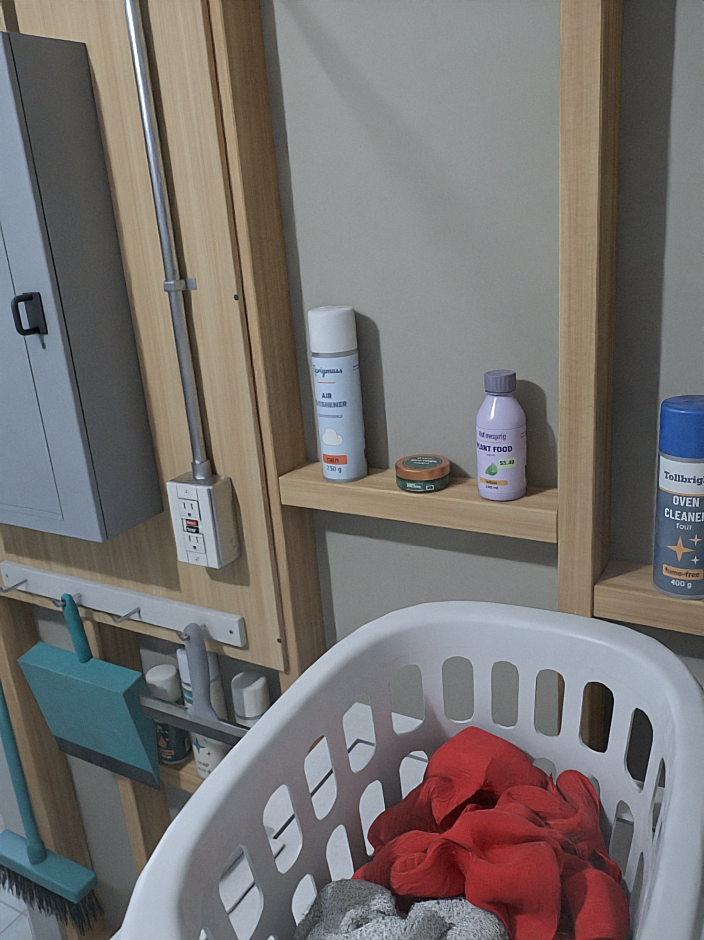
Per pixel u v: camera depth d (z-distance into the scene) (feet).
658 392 2.742
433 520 3.085
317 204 3.165
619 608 2.813
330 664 2.352
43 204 3.037
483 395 3.071
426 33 2.746
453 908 2.109
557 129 2.635
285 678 3.777
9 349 3.343
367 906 2.072
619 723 2.339
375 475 3.335
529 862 2.032
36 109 2.971
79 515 3.465
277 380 3.345
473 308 2.979
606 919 2.025
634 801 2.266
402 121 2.887
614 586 2.817
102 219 3.284
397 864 2.182
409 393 3.231
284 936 2.052
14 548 4.490
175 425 3.551
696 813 1.697
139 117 3.114
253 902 2.534
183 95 2.981
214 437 3.457
